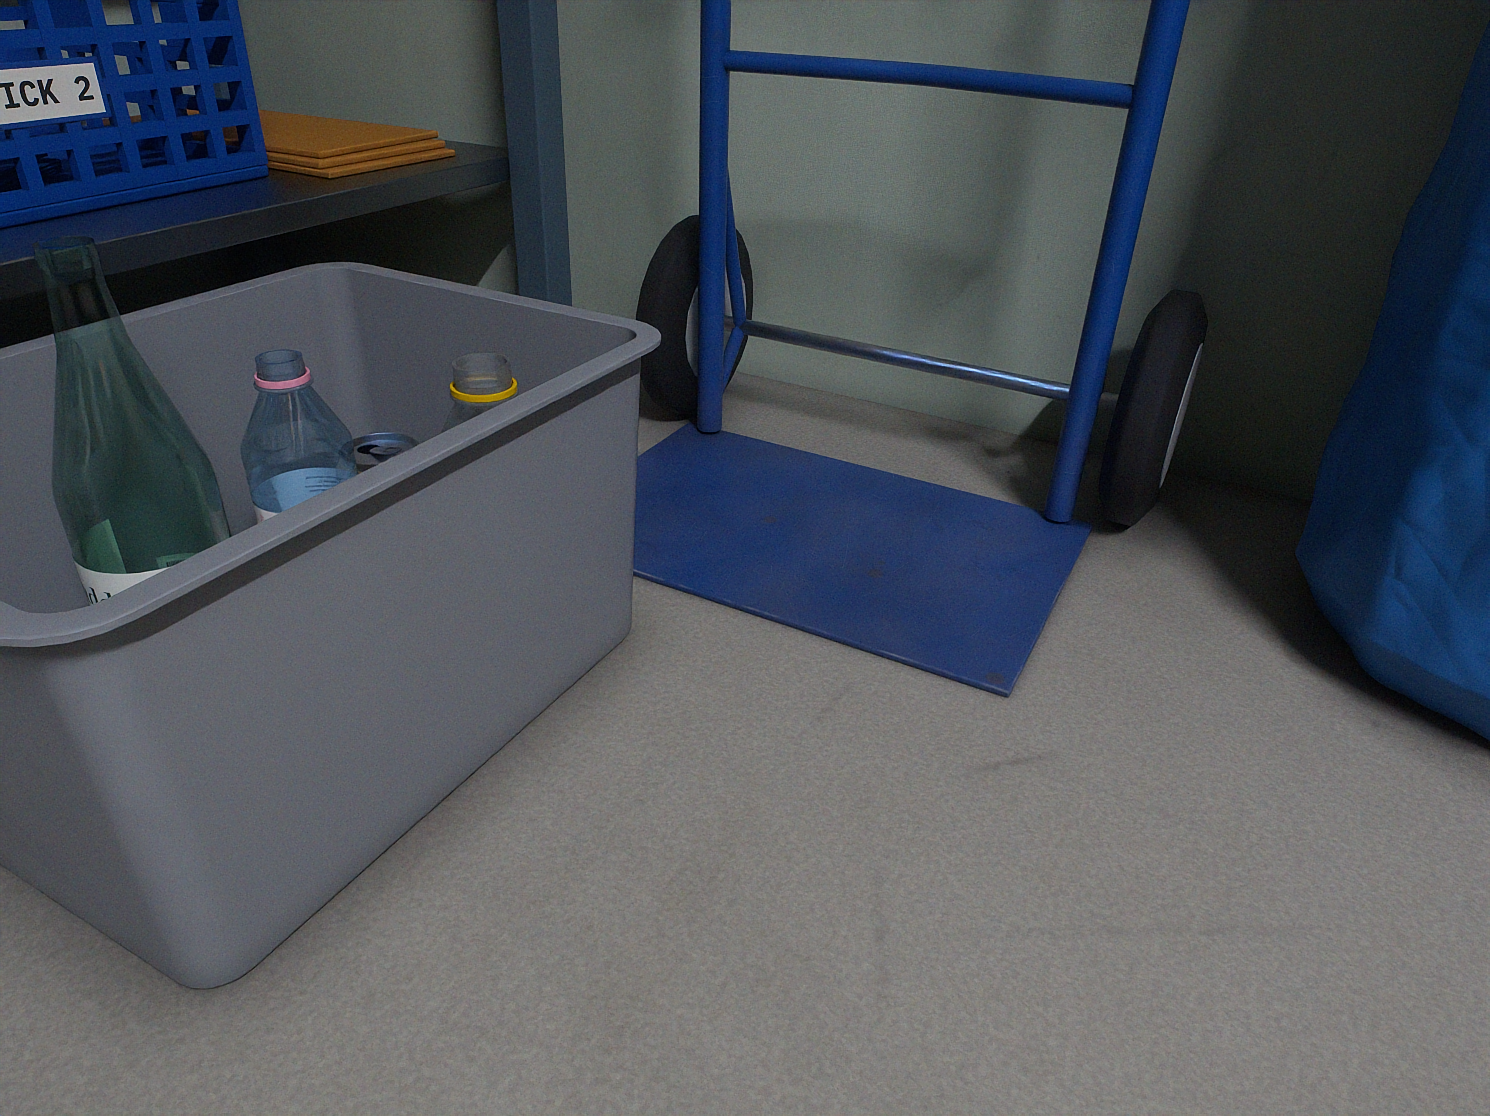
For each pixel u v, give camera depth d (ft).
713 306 3.066
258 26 4.250
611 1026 1.503
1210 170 2.837
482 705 1.891
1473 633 1.979
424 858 1.767
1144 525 2.928
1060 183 3.041
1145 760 2.054
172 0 2.953
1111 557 2.761
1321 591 2.349
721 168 2.861
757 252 3.623
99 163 3.047
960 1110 1.410
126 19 3.915
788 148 3.395
